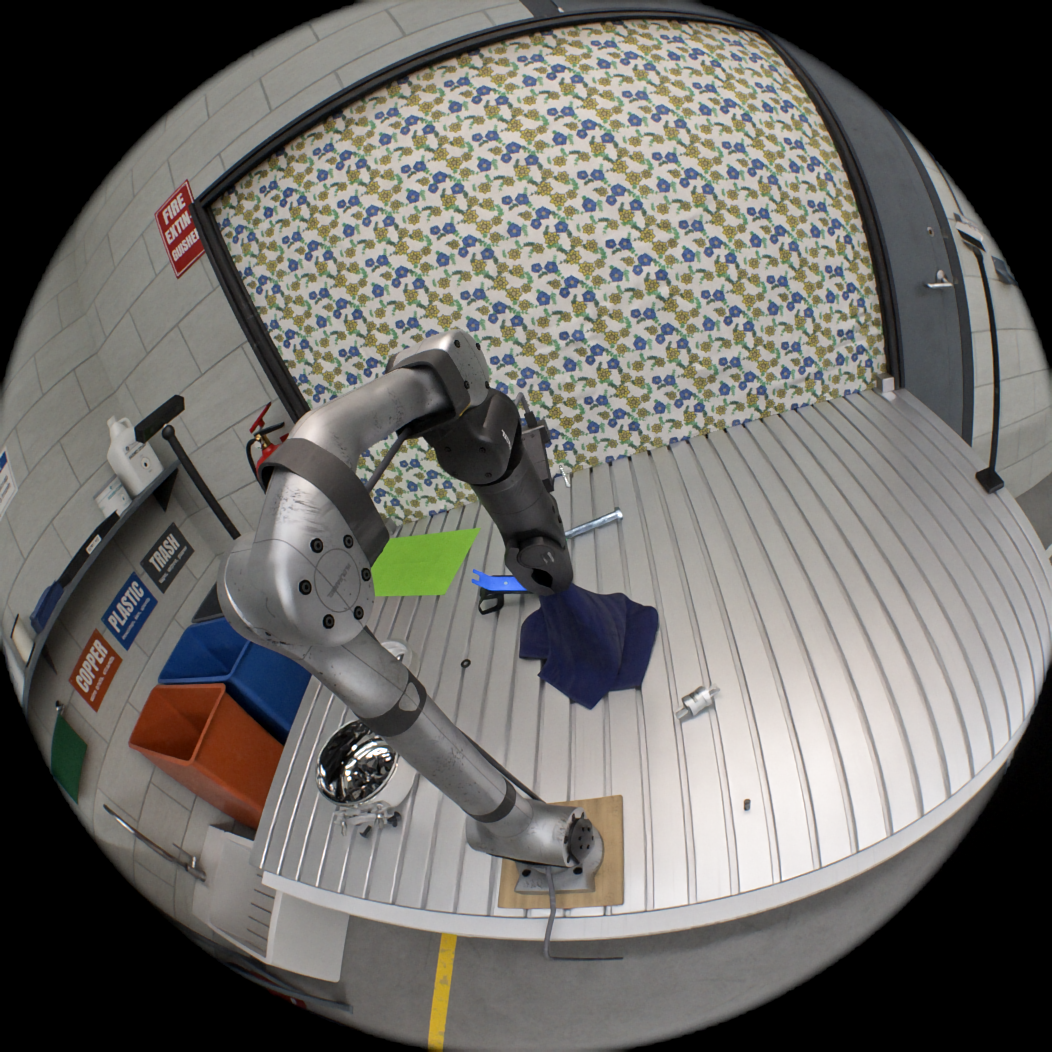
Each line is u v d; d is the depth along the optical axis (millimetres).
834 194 699
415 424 408
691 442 1077
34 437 832
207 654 1452
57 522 944
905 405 853
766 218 774
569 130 714
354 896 485
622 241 849
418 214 834
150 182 789
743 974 587
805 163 671
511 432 437
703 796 473
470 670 785
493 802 342
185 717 1240
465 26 622
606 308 936
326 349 1015
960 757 309
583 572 875
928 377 1033
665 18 465
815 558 676
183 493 1512
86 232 804
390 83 639
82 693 877
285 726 1214
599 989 712
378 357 1025
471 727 687
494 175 782
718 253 838
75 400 1052
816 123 589
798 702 512
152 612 1305
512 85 653
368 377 1055
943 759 331
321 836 586
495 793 343
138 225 886
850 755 419
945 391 1042
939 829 590
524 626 797
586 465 1156
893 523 645
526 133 723
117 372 1212
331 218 833
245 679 1121
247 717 1080
